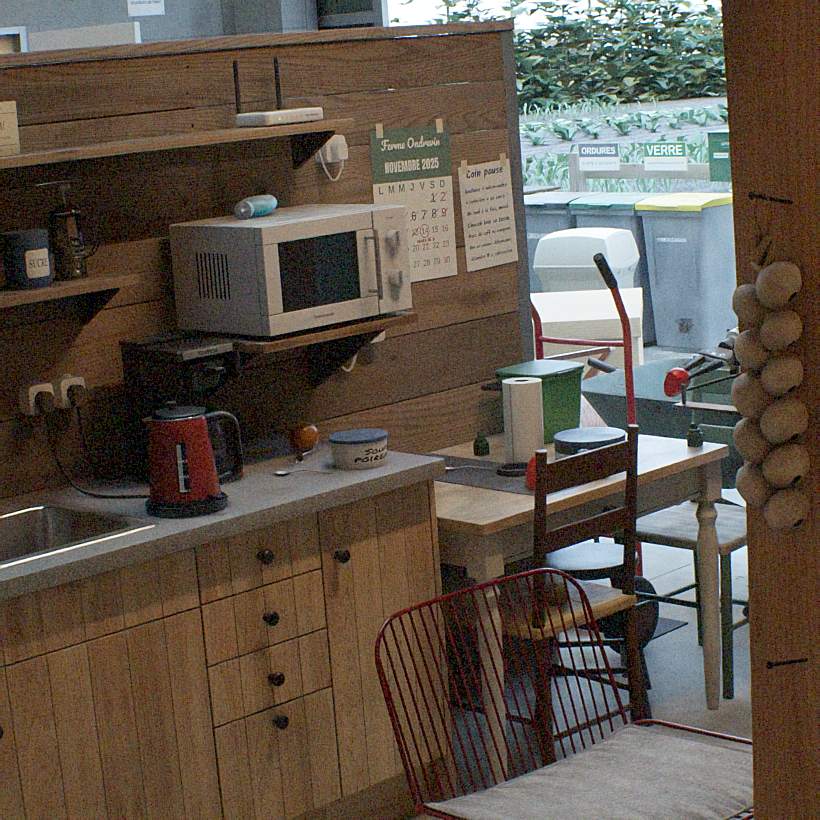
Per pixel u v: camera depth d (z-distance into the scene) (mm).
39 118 4393
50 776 3874
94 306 4458
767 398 2129
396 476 4440
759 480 2149
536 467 4548
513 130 5497
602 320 9116
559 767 3908
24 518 4305
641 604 5633
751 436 2139
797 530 2212
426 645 4609
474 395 5473
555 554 5339
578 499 4738
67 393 4452
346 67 5039
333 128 4757
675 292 11179
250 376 4896
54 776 3881
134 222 4605
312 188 4989
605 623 5718
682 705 5338
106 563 3888
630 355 5765
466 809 3670
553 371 5322
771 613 2260
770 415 2110
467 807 3696
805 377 2167
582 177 12394
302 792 4365
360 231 4595
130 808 4024
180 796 4117
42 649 3840
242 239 4439
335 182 5043
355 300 4601
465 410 5452
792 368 2097
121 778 4002
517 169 5521
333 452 4524
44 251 4250
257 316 4448
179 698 4096
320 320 4529
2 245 4248
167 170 4660
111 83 4525
